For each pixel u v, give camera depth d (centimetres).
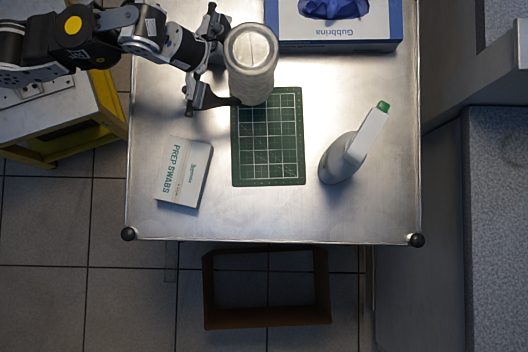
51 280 177.8
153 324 176.3
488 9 94.4
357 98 96.7
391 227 94.2
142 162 95.5
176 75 97.2
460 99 91.6
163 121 96.3
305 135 96.0
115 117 154.9
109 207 180.4
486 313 88.7
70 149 168.8
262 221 94.3
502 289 89.1
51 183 181.3
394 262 144.9
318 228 94.2
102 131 168.1
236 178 94.9
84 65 77.2
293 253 178.8
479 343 88.2
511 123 92.2
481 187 91.0
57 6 138.9
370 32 91.1
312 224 94.3
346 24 91.2
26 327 176.2
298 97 96.5
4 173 181.9
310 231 94.1
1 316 176.6
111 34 74.2
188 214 94.5
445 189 107.6
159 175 89.7
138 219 94.4
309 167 95.4
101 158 182.2
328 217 94.4
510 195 90.8
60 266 178.5
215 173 95.3
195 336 175.9
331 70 97.3
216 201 94.7
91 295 177.3
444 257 107.3
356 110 96.5
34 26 73.9
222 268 178.2
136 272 178.1
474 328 88.5
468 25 101.5
